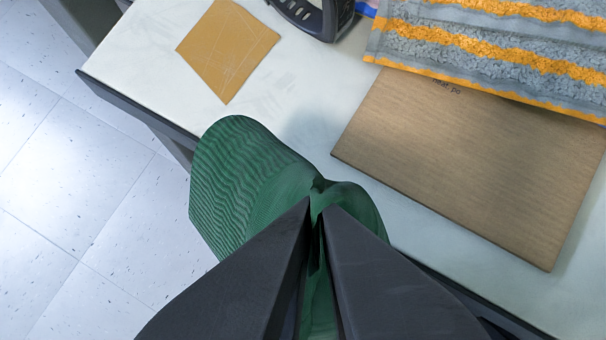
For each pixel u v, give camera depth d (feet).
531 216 0.862
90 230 3.941
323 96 0.962
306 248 0.419
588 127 0.907
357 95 0.960
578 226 0.869
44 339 3.699
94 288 3.801
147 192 4.019
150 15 1.032
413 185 0.886
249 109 0.959
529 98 0.886
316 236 0.411
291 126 0.945
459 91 0.938
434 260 0.860
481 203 0.872
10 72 4.404
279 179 0.503
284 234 0.367
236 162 0.566
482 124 0.917
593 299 0.831
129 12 1.037
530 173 0.885
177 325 0.263
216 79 0.980
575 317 0.823
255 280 0.306
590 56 0.861
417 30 0.920
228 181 0.566
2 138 4.211
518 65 0.887
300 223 0.385
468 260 0.858
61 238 3.929
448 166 0.895
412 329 0.251
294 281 0.357
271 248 0.346
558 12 0.864
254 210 0.516
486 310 0.861
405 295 0.281
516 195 0.874
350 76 0.973
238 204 0.544
